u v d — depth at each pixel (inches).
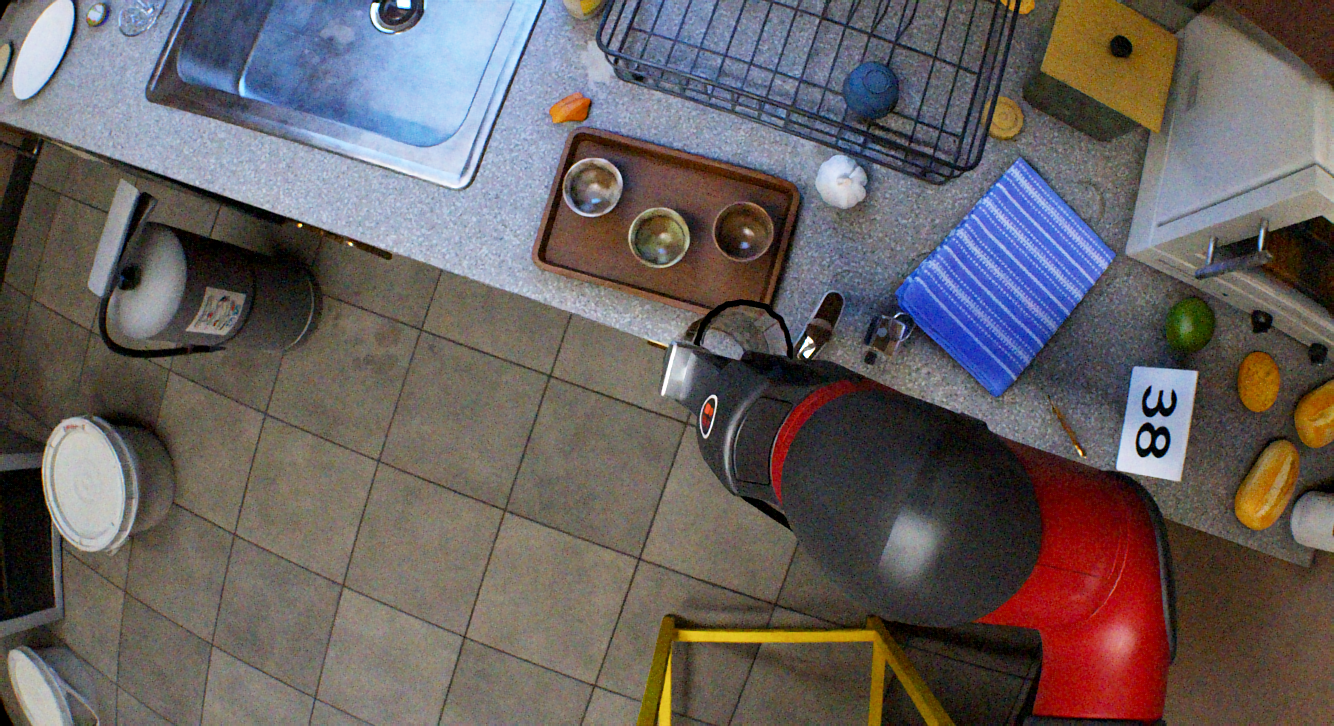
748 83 41.38
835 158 39.76
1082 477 15.75
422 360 77.08
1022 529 14.19
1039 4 40.93
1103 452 40.14
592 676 75.64
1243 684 41.99
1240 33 30.06
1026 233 40.17
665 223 40.61
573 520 76.14
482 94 41.78
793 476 16.53
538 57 41.83
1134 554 15.48
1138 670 15.31
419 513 76.69
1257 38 28.21
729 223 40.52
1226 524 39.69
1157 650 15.40
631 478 76.04
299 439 77.35
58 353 78.89
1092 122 38.70
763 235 40.37
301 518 77.12
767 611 75.21
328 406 77.32
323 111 49.10
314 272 77.77
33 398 78.94
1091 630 15.96
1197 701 46.63
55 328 79.01
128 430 73.91
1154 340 40.19
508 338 76.84
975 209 40.30
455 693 76.06
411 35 49.02
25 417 78.94
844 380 18.12
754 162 41.25
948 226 40.79
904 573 13.96
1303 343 39.76
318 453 77.24
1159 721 14.99
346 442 77.14
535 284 41.47
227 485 77.53
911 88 41.06
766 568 75.34
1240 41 30.04
